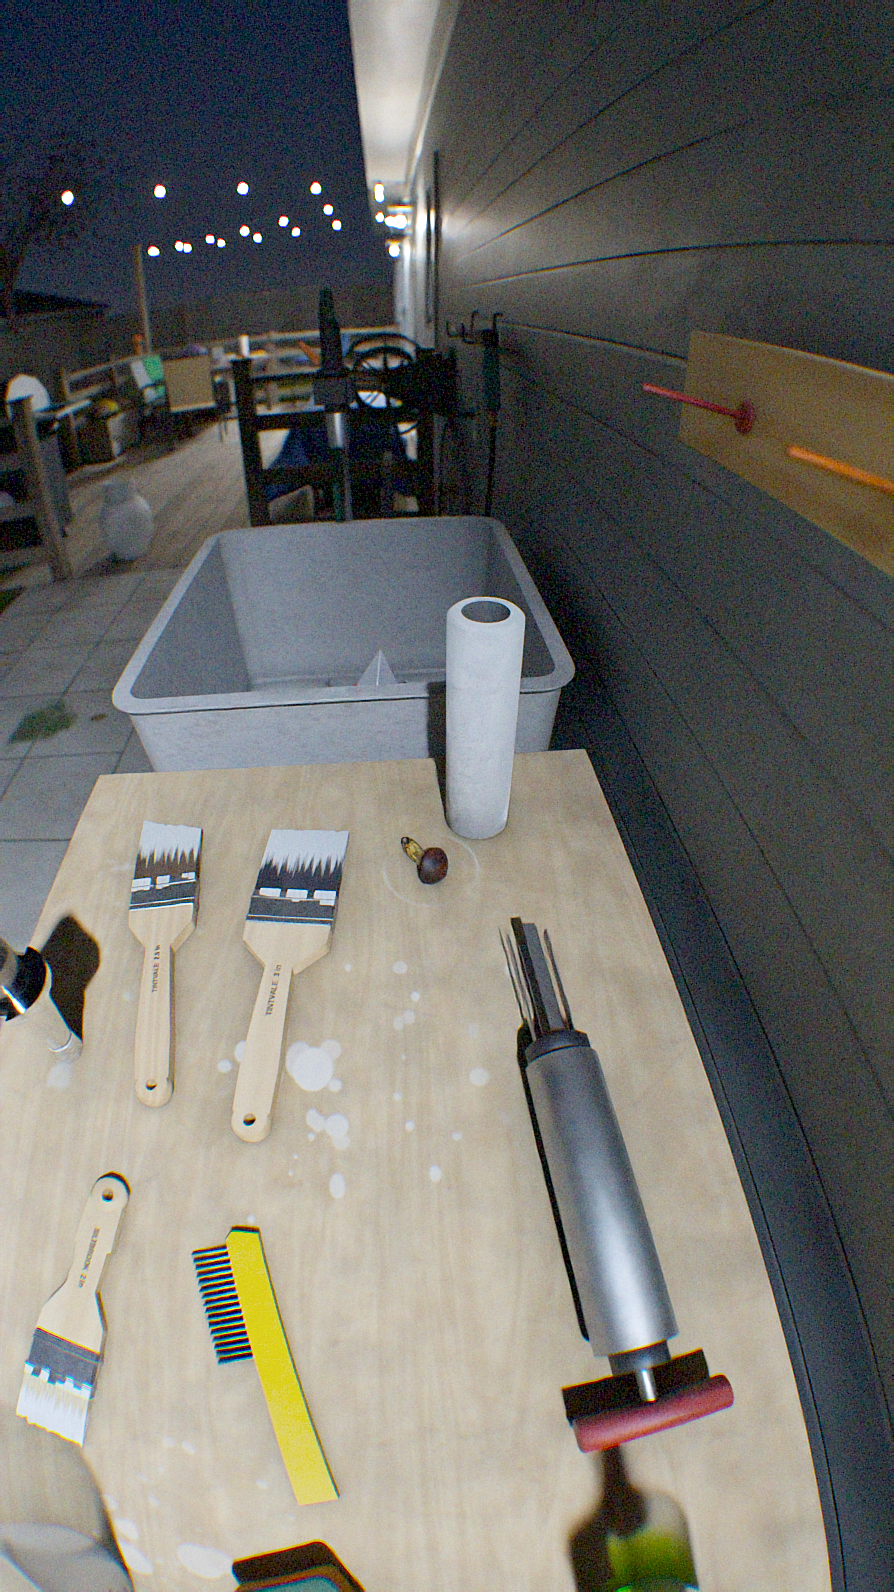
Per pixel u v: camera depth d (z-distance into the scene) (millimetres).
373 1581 132
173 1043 424
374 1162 367
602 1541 153
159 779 668
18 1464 150
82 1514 134
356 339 11711
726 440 375
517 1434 220
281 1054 420
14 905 1434
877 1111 282
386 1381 249
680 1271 298
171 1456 189
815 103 220
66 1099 379
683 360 480
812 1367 266
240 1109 380
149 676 767
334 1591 114
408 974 488
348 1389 243
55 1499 137
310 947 490
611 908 539
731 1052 470
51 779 1835
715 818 511
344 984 479
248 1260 301
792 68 221
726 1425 208
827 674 350
